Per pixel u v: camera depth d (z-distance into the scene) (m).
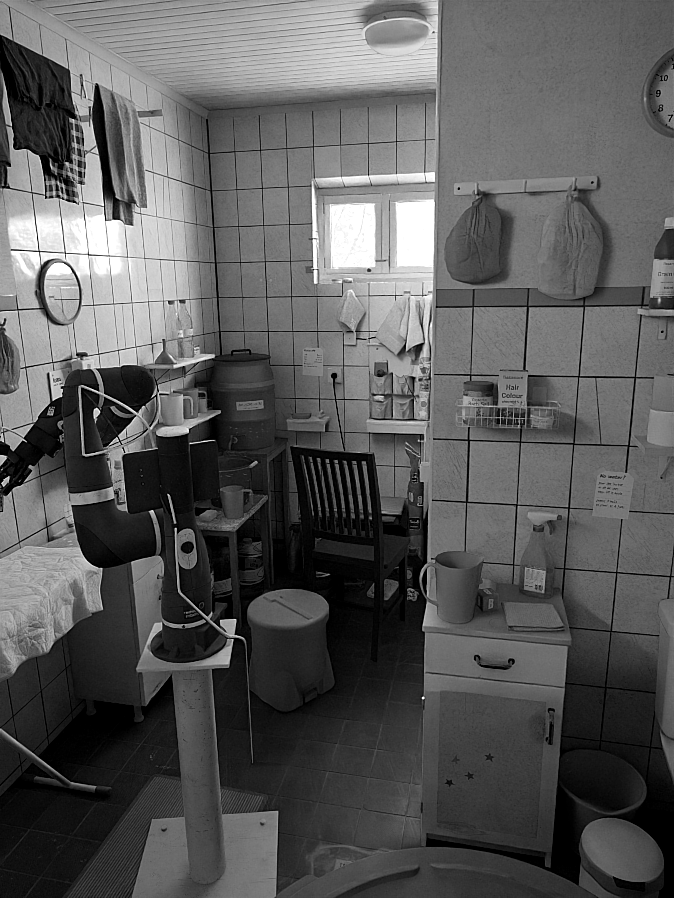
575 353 1.929
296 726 2.688
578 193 1.825
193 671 1.792
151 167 3.201
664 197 1.782
